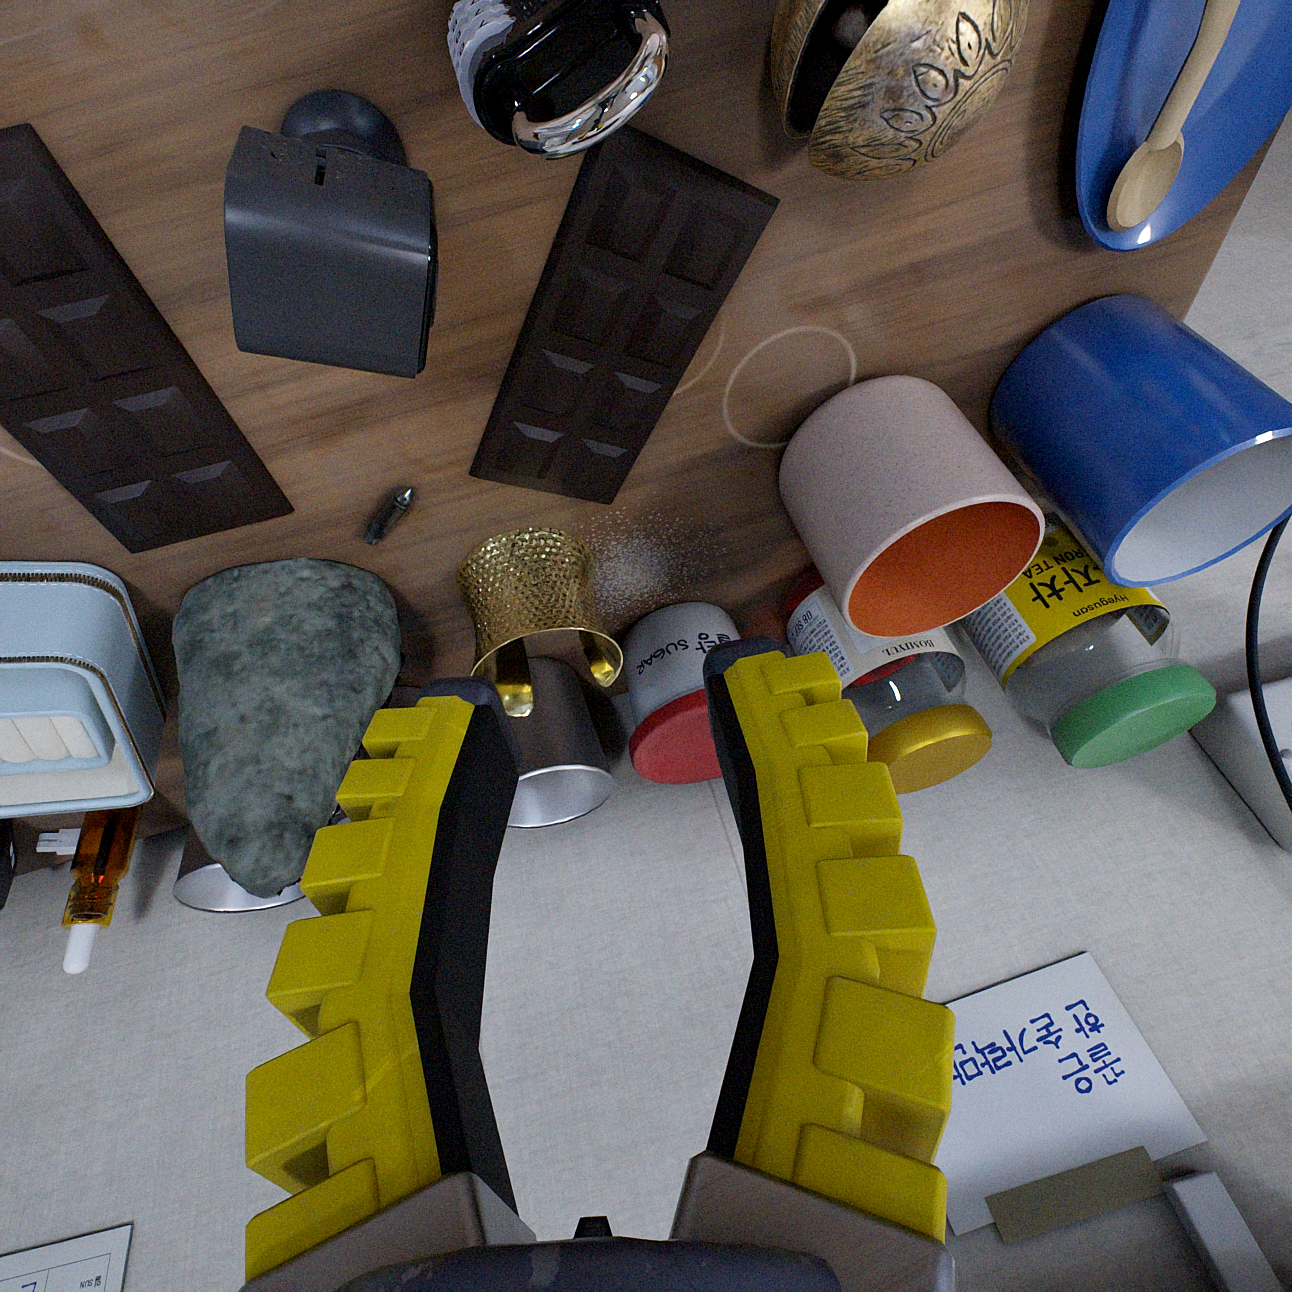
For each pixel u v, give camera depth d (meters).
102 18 0.165
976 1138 0.311
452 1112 0.074
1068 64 0.223
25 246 0.189
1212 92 0.235
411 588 0.333
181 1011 0.396
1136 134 0.240
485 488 0.298
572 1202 0.323
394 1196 0.068
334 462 0.271
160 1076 0.379
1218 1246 0.274
